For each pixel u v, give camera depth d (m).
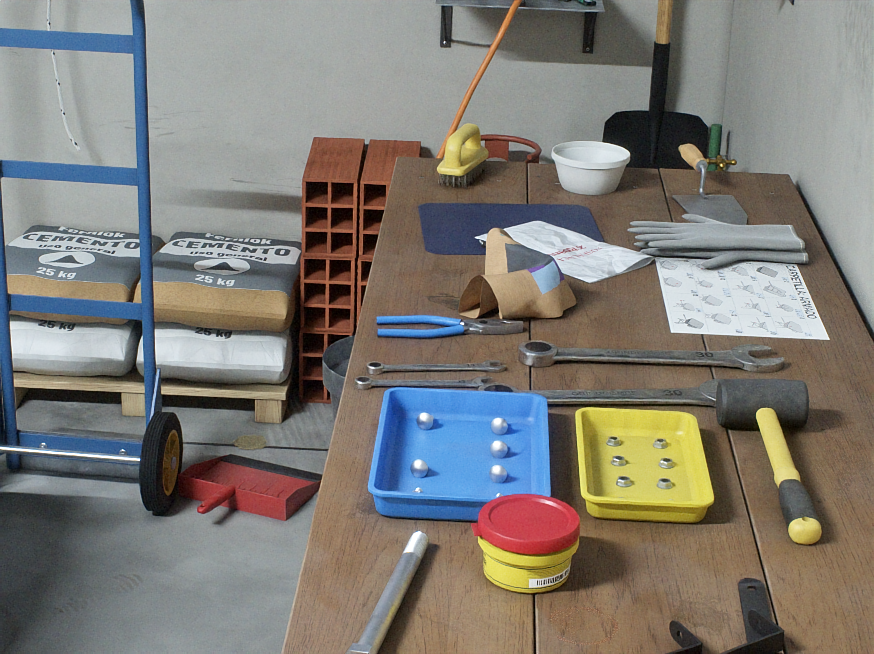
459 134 2.843
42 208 4.188
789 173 3.084
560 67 4.005
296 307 3.890
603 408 1.980
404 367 2.131
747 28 3.688
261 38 4.011
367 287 2.404
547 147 4.078
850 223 2.539
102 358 3.797
